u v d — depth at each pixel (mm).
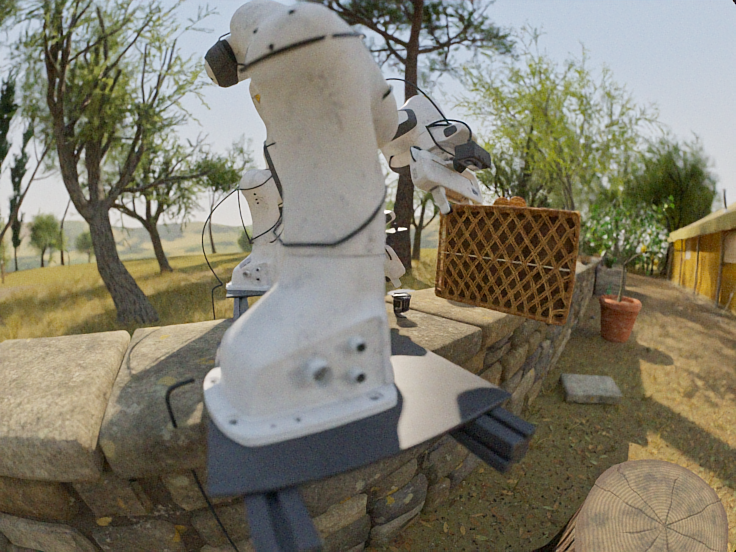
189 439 230
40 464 92
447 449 672
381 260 268
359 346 227
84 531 123
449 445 673
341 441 188
